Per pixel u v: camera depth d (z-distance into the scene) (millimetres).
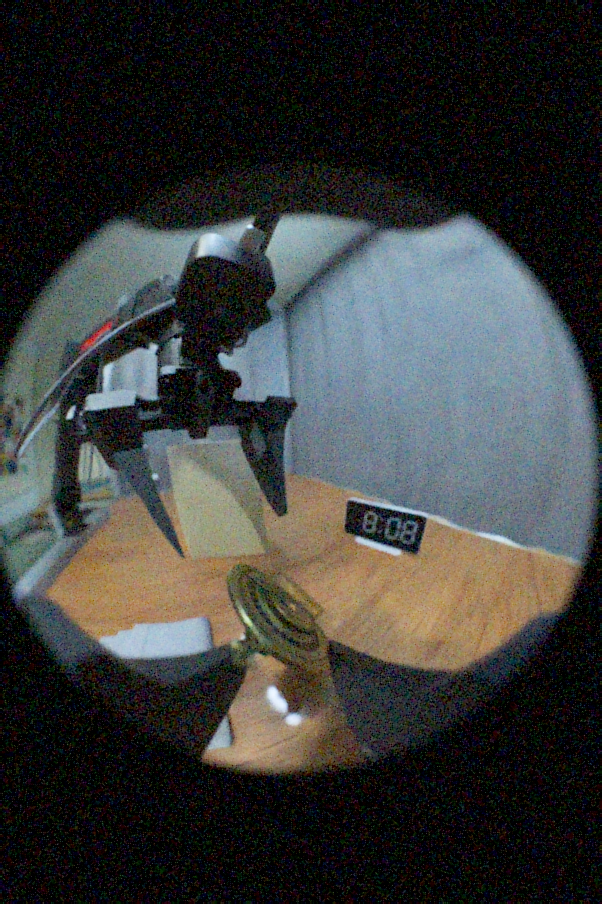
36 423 579
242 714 51
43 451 686
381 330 397
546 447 108
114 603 127
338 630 142
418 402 357
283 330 796
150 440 609
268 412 113
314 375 699
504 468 197
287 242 578
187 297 51
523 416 149
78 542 204
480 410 225
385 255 259
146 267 472
